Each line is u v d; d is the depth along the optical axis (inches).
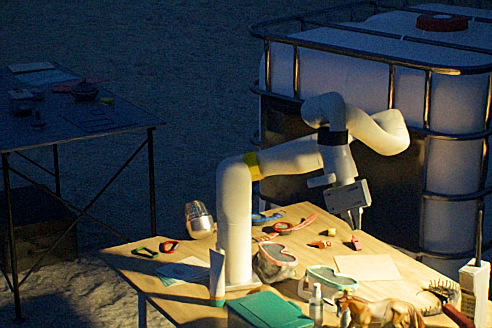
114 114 162.02
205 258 110.14
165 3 434.23
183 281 104.46
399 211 131.56
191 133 251.71
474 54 132.96
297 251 111.67
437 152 126.86
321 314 94.07
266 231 117.23
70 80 184.79
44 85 181.13
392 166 130.56
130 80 304.55
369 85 132.27
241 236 101.05
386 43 140.52
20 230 172.39
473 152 126.85
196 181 217.80
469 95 124.55
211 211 200.82
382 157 131.42
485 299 91.46
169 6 427.05
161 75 310.23
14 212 178.55
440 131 125.82
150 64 324.58
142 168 226.46
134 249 112.71
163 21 394.89
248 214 100.75
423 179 127.67
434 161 127.45
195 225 113.35
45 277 172.53
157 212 200.65
